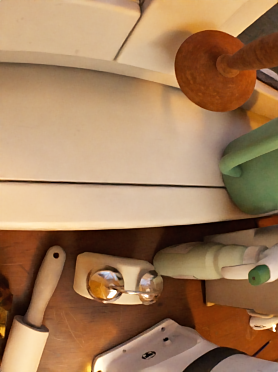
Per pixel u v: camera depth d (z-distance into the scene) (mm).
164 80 270
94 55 189
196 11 146
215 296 390
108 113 241
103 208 214
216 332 411
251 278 179
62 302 315
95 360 300
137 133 250
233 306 348
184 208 252
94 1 134
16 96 202
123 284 238
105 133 234
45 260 294
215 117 312
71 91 229
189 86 149
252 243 335
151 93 273
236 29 185
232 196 277
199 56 137
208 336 401
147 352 318
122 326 342
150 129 258
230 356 250
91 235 362
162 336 353
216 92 144
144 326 357
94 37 168
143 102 264
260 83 298
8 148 189
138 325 353
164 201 243
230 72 121
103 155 227
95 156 223
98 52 186
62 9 133
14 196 182
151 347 329
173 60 205
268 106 332
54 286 287
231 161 200
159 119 267
